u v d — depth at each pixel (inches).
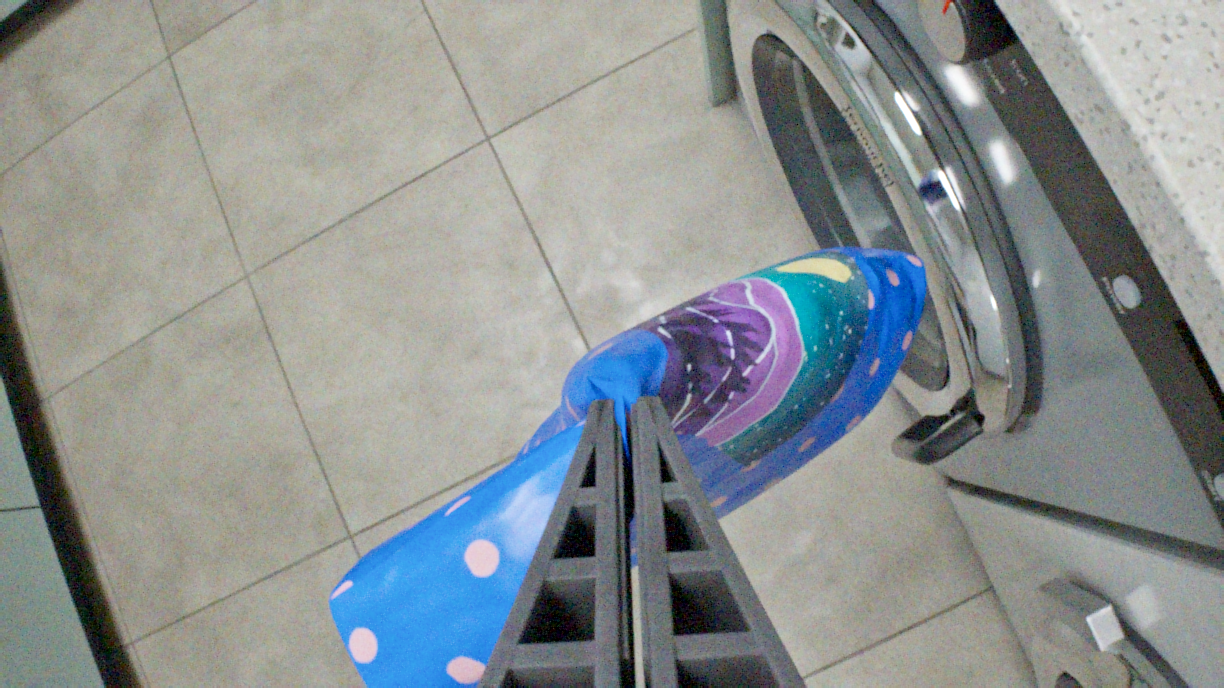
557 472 6.05
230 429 49.55
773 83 30.00
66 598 45.51
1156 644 20.95
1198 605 17.24
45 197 53.93
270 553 48.29
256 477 48.93
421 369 47.85
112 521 50.39
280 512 48.44
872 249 10.87
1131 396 16.35
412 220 48.90
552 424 11.28
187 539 49.33
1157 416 15.57
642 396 5.43
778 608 43.22
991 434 24.40
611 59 47.88
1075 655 23.75
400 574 6.29
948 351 21.75
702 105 46.69
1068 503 23.42
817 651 42.65
